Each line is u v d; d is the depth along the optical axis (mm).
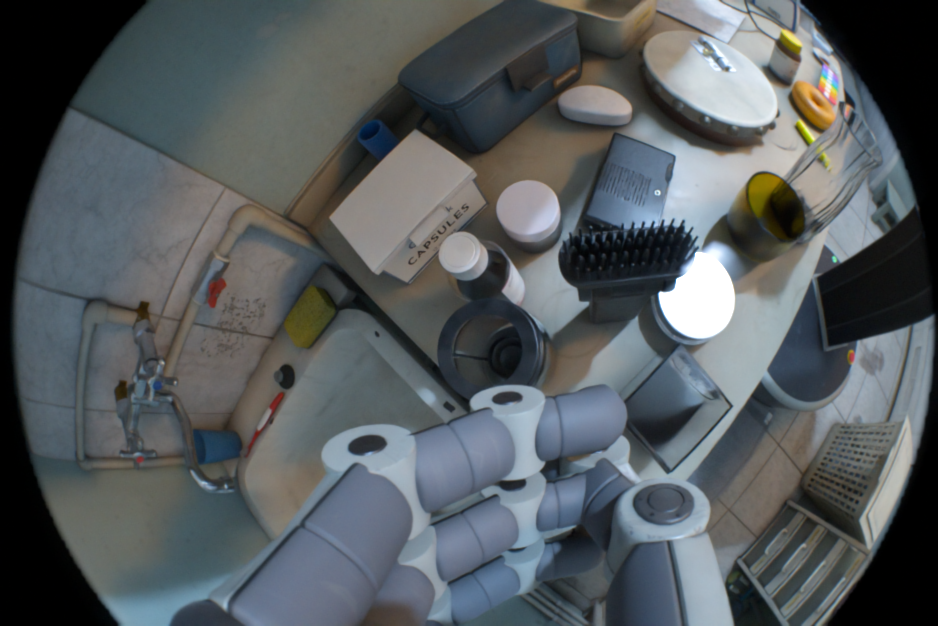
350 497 61
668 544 65
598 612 931
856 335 518
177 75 191
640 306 273
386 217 355
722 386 306
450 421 90
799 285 283
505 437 90
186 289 380
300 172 429
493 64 305
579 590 1054
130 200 234
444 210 341
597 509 95
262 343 577
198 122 258
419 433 85
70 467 237
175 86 199
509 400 100
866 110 609
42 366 169
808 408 698
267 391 579
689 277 297
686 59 305
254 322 531
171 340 398
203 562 390
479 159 423
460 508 103
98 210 198
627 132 371
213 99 253
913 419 375
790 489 850
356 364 645
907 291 255
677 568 56
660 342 334
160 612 214
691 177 341
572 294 368
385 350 514
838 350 671
